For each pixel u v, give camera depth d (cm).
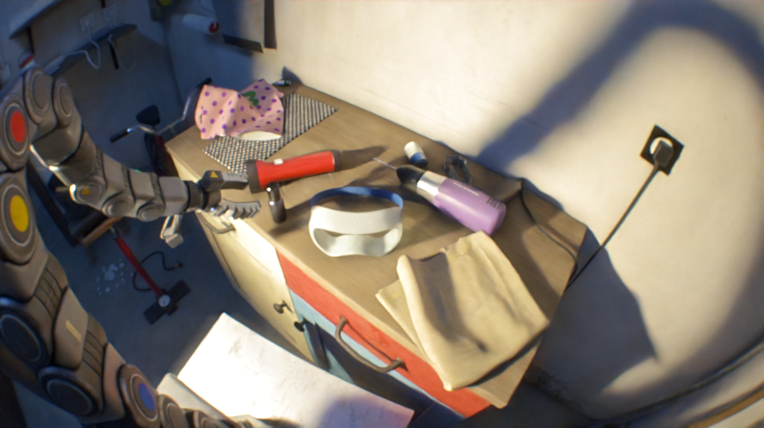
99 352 16.8
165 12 130.9
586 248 69.1
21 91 11.0
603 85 47.1
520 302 52.0
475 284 54.7
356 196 68.3
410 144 74.8
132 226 161.2
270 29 93.6
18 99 10.5
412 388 63.6
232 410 52.1
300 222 63.4
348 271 56.9
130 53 133.2
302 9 80.9
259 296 108.7
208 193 44.7
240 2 79.9
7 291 9.1
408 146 74.9
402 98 80.4
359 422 52.8
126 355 113.4
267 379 57.0
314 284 61.2
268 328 130.9
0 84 62.4
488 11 53.3
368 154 77.1
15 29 49.5
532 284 55.8
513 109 63.3
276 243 60.4
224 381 55.7
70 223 128.3
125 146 160.8
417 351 49.2
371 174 72.7
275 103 89.0
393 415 53.8
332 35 81.0
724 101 28.7
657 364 67.0
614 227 59.6
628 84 43.4
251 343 61.6
